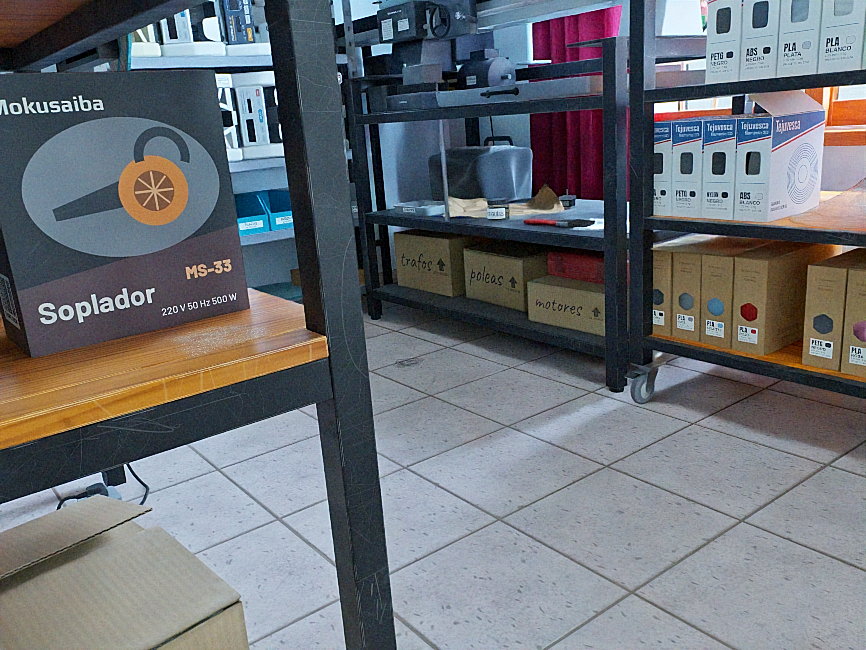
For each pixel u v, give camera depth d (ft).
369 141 10.453
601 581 3.922
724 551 4.100
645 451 5.311
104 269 2.259
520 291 7.598
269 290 9.476
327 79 2.046
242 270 2.531
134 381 1.904
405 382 7.044
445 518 4.638
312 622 3.778
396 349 8.060
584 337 6.657
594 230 6.503
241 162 8.242
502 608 3.770
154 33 7.567
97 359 2.118
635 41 5.417
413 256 8.868
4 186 2.065
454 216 7.821
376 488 2.394
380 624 2.504
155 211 2.322
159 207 2.327
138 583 2.408
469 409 6.292
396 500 4.900
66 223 2.174
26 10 3.338
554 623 3.634
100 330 2.282
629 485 4.864
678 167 5.541
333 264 2.156
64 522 2.792
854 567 3.893
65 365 2.086
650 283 5.901
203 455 5.812
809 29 4.614
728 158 5.224
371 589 2.454
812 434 5.382
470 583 3.986
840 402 5.880
